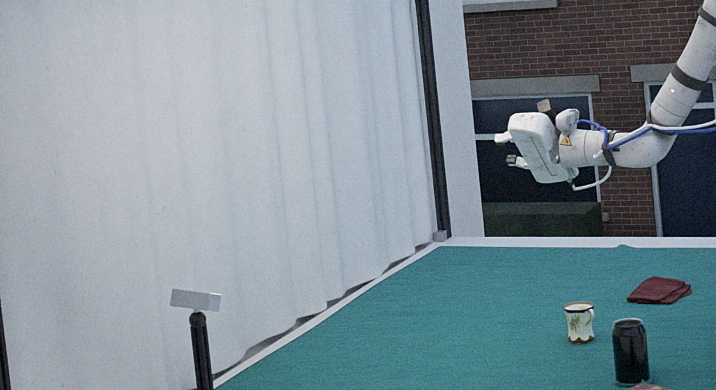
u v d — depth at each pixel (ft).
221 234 10.778
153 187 10.170
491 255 13.253
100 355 9.412
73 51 9.367
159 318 9.987
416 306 11.857
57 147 9.200
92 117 9.516
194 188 10.558
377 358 10.623
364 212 12.794
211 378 7.988
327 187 12.295
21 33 9.008
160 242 10.216
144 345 9.889
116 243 9.696
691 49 9.374
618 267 12.437
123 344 9.690
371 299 12.192
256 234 11.337
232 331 10.836
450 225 14.102
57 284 9.163
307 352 10.925
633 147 9.555
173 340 10.287
